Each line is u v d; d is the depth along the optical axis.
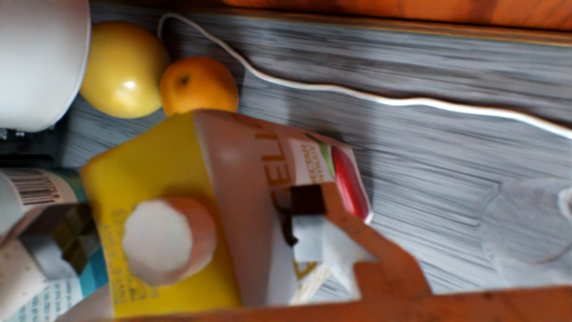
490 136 0.212
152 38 0.289
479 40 0.214
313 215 0.079
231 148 0.085
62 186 0.230
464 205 0.218
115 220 0.093
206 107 0.249
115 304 0.094
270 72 0.284
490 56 0.211
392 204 0.239
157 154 0.084
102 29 0.266
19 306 0.083
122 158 0.090
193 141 0.080
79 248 0.091
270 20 0.284
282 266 0.086
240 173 0.085
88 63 0.260
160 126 0.084
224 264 0.077
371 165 0.246
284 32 0.278
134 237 0.074
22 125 0.217
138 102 0.286
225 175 0.081
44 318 0.201
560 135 0.196
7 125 0.212
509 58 0.207
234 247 0.077
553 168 0.197
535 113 0.201
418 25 0.217
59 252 0.083
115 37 0.265
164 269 0.071
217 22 0.310
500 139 0.209
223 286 0.076
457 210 0.220
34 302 0.196
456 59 0.220
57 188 0.226
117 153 0.091
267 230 0.087
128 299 0.091
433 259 0.227
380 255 0.064
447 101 0.223
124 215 0.091
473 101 0.216
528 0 0.164
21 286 0.082
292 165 0.111
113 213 0.093
